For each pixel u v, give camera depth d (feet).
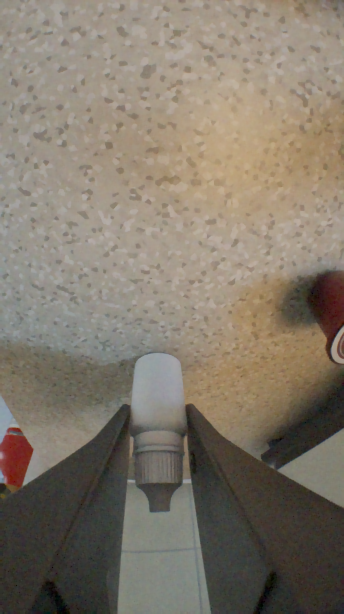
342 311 0.200
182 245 0.232
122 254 0.234
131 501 0.730
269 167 0.189
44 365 0.332
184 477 0.828
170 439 0.211
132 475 0.731
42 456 0.636
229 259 0.244
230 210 0.213
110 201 0.202
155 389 0.261
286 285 0.267
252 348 0.330
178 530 0.651
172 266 0.246
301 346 0.337
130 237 0.224
